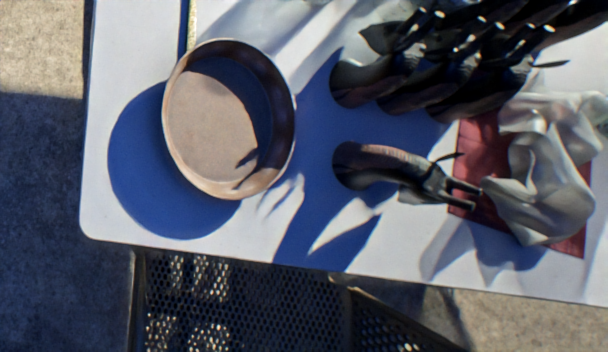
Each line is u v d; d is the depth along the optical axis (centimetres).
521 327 119.9
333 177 49.7
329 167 49.9
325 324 76.7
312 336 76.4
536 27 50.3
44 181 122.4
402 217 49.3
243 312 76.5
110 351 117.2
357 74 47.8
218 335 75.4
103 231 48.5
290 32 51.7
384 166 44.0
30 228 120.7
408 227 49.2
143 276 66.0
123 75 50.7
